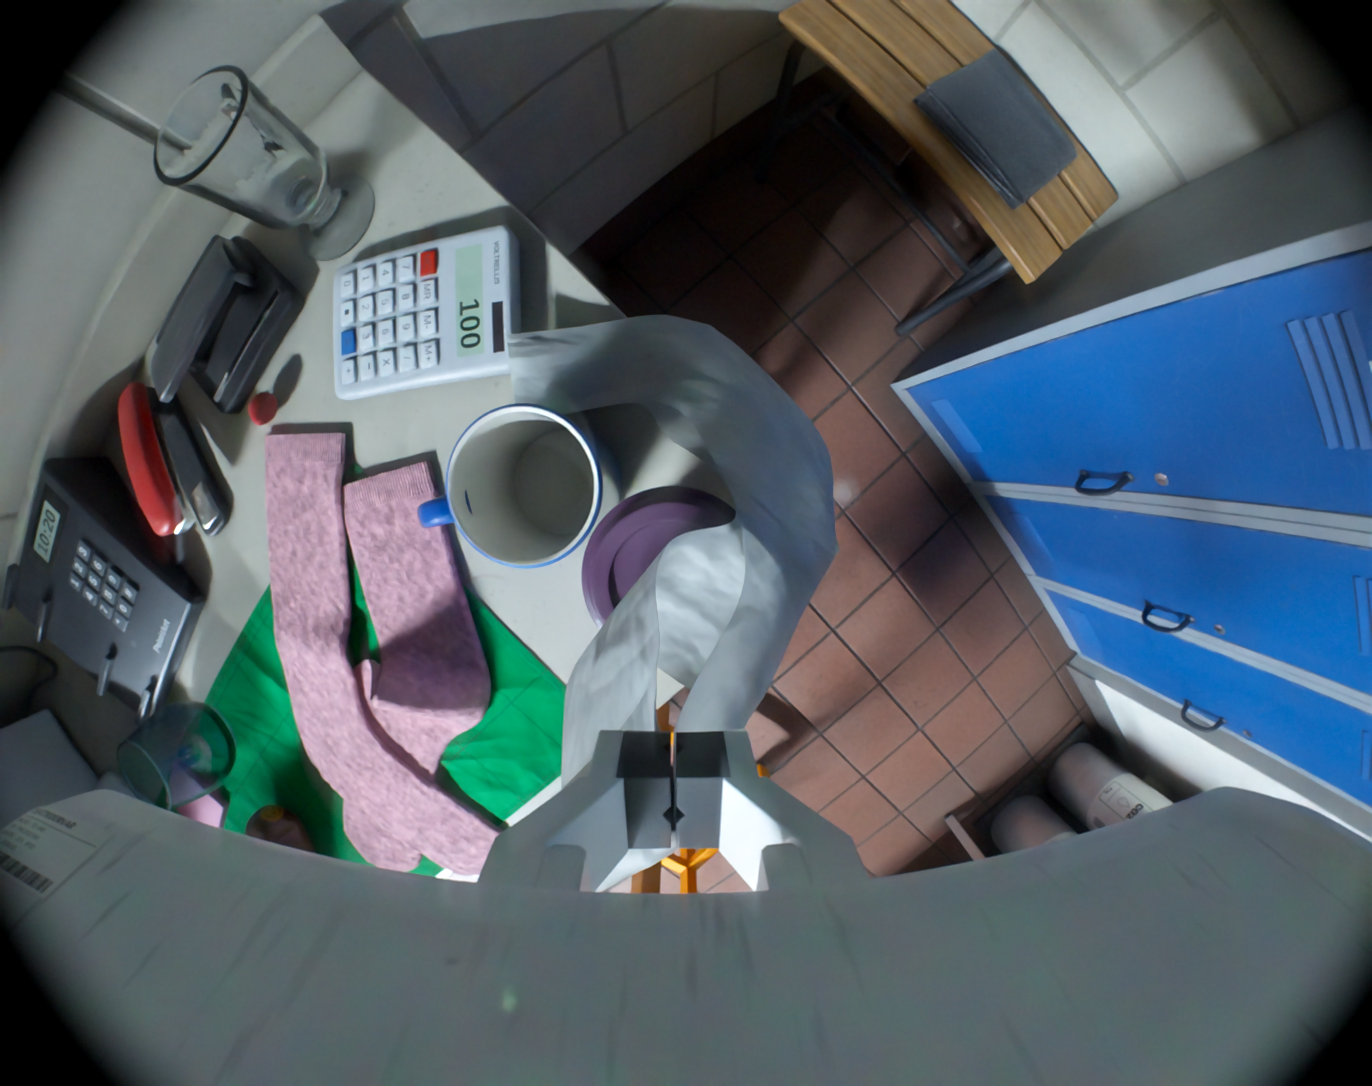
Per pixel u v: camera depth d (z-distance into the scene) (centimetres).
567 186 62.9
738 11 48.1
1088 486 65.3
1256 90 27.0
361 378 27.9
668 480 31.6
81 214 15.8
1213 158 38.7
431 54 29.4
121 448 28.6
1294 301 21.8
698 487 31.8
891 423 104.5
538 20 33.2
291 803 34.8
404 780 33.2
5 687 27.1
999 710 118.9
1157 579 62.8
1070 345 49.3
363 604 32.0
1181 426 41.6
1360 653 30.2
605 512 25.2
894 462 106.4
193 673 32.4
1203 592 53.7
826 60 51.9
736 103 71.2
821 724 116.1
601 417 30.8
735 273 97.8
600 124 54.8
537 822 6.4
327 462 29.5
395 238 27.8
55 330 19.1
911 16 50.0
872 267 98.4
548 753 34.5
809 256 97.6
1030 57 49.2
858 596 110.9
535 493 30.7
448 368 28.1
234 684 32.7
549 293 29.2
